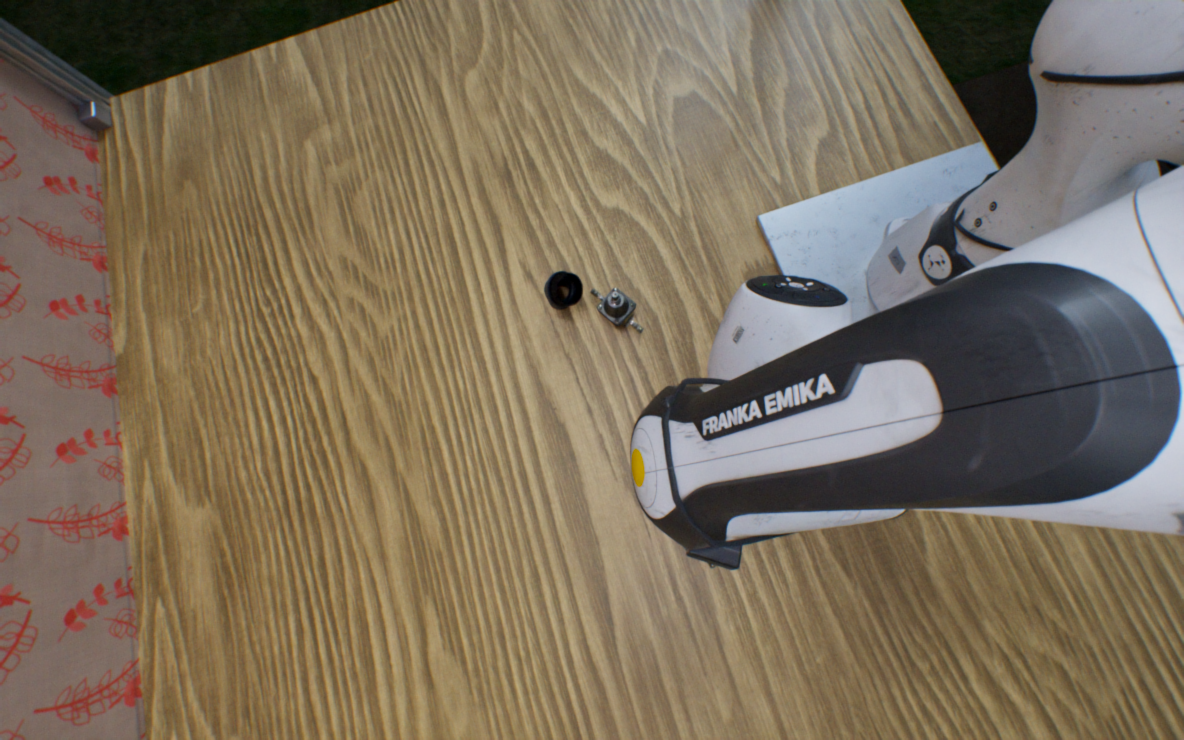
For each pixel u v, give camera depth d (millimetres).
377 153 706
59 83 699
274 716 553
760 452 183
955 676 508
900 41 676
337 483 605
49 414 569
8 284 571
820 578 538
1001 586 522
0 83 637
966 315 114
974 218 430
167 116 751
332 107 730
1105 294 98
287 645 568
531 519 577
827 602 532
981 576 526
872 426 137
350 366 637
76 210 683
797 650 524
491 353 625
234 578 590
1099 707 492
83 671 523
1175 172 108
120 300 687
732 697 520
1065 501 105
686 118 677
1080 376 96
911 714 503
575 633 546
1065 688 497
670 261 633
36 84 685
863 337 141
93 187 720
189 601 588
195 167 726
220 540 601
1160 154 290
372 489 600
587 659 539
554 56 717
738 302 328
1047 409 99
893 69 667
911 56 669
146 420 644
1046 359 100
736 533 254
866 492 140
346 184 698
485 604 560
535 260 649
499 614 557
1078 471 99
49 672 495
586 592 554
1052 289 103
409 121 713
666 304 621
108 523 593
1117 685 494
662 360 605
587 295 632
